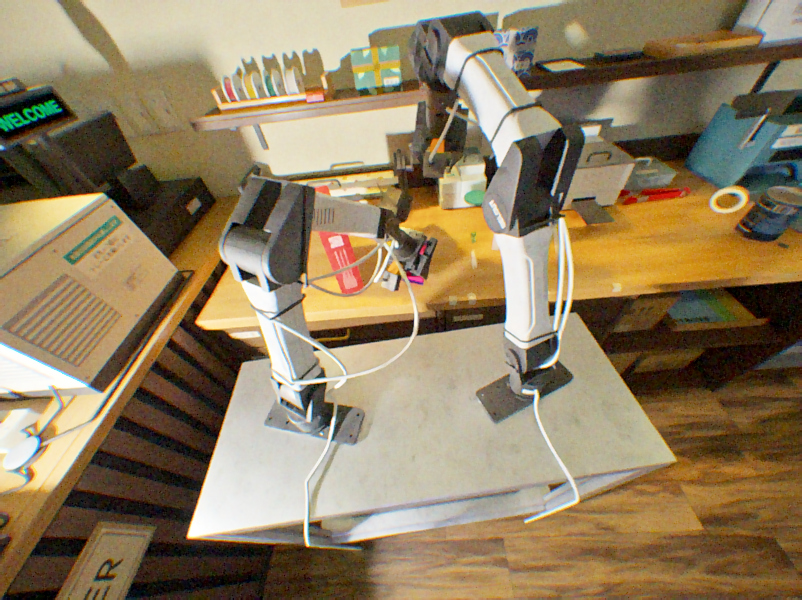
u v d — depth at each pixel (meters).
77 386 0.557
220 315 0.769
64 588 0.467
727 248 0.754
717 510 1.040
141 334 0.669
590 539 1.021
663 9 0.797
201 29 0.802
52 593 0.467
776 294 0.992
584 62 0.835
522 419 0.545
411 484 0.491
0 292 0.451
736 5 0.795
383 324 0.821
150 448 0.633
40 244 0.506
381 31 0.815
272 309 0.374
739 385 1.324
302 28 0.806
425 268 0.716
